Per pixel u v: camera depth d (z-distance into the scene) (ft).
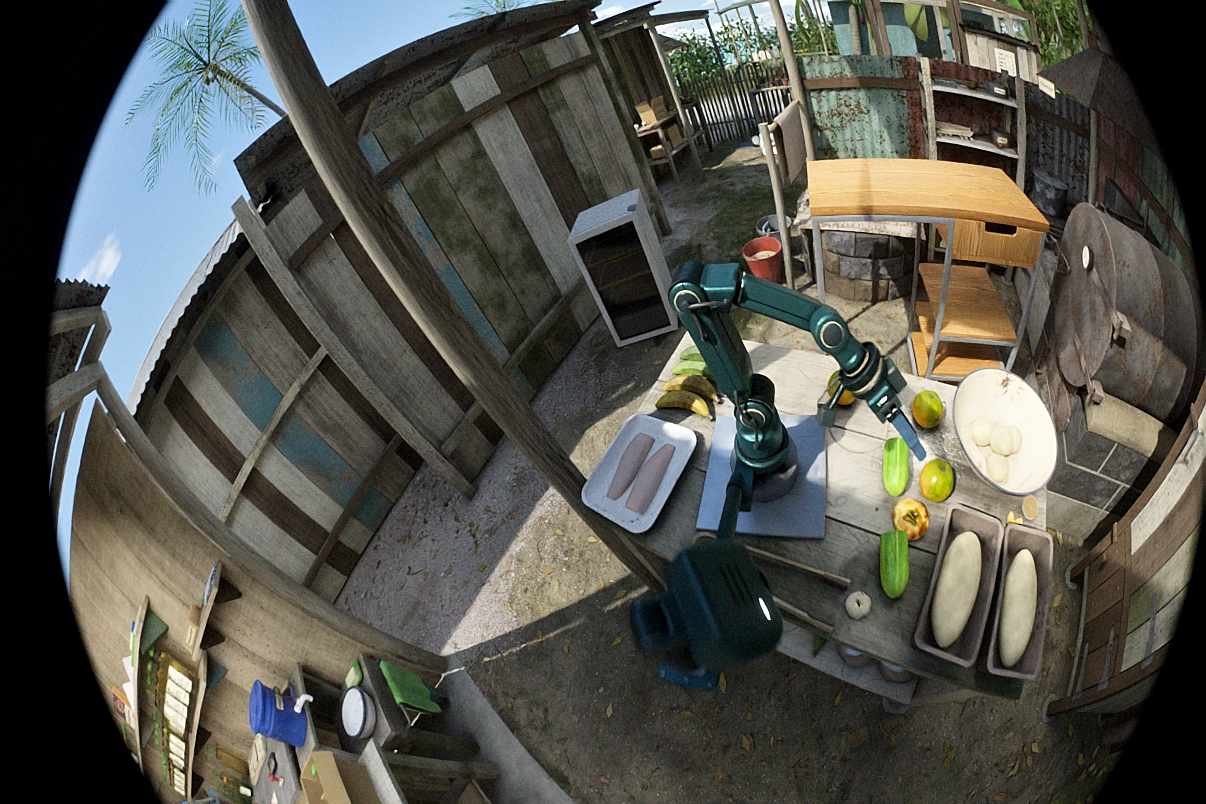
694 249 10.639
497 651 5.308
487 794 3.658
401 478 9.173
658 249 8.193
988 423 1.663
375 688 3.449
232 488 5.028
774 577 2.050
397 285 1.801
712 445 2.806
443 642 5.758
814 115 6.883
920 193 2.972
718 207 11.970
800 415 2.620
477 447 8.133
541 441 2.813
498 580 6.233
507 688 4.819
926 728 2.301
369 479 8.259
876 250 5.711
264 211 4.304
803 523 2.135
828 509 2.144
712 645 0.650
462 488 7.646
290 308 5.974
